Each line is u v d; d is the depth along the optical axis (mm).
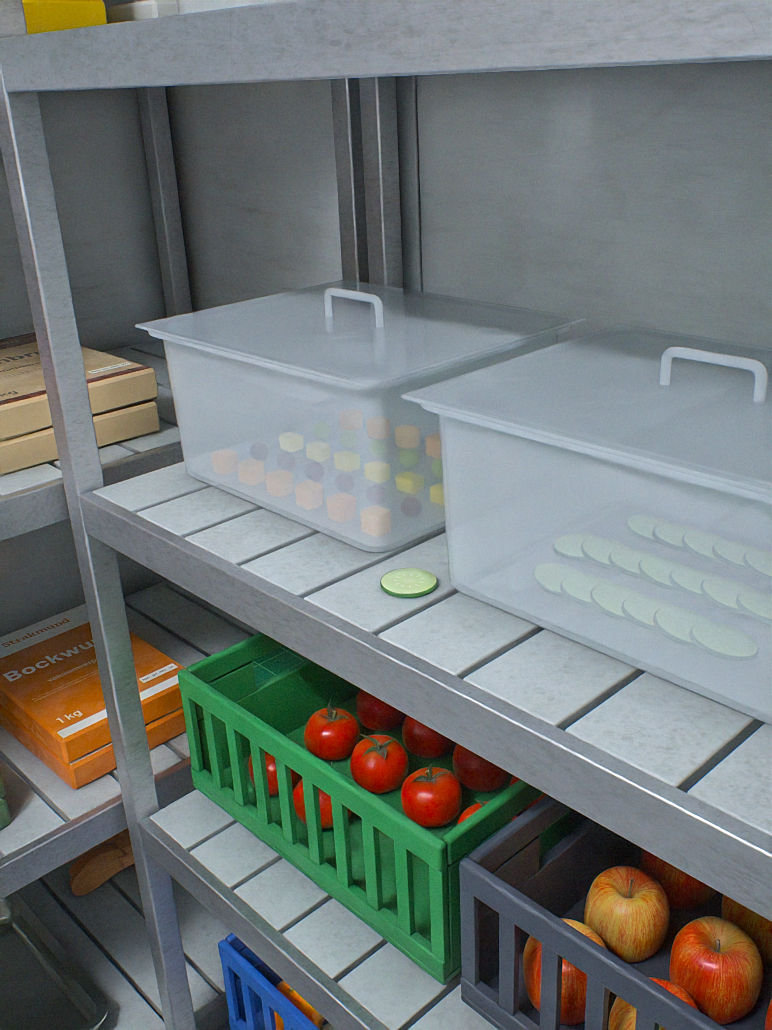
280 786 1013
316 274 1339
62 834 1126
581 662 662
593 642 684
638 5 411
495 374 1161
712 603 705
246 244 1431
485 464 999
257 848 1088
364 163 1145
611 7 420
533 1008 864
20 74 802
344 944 962
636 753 572
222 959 1270
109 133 1431
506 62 466
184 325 1546
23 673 1299
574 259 1033
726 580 730
